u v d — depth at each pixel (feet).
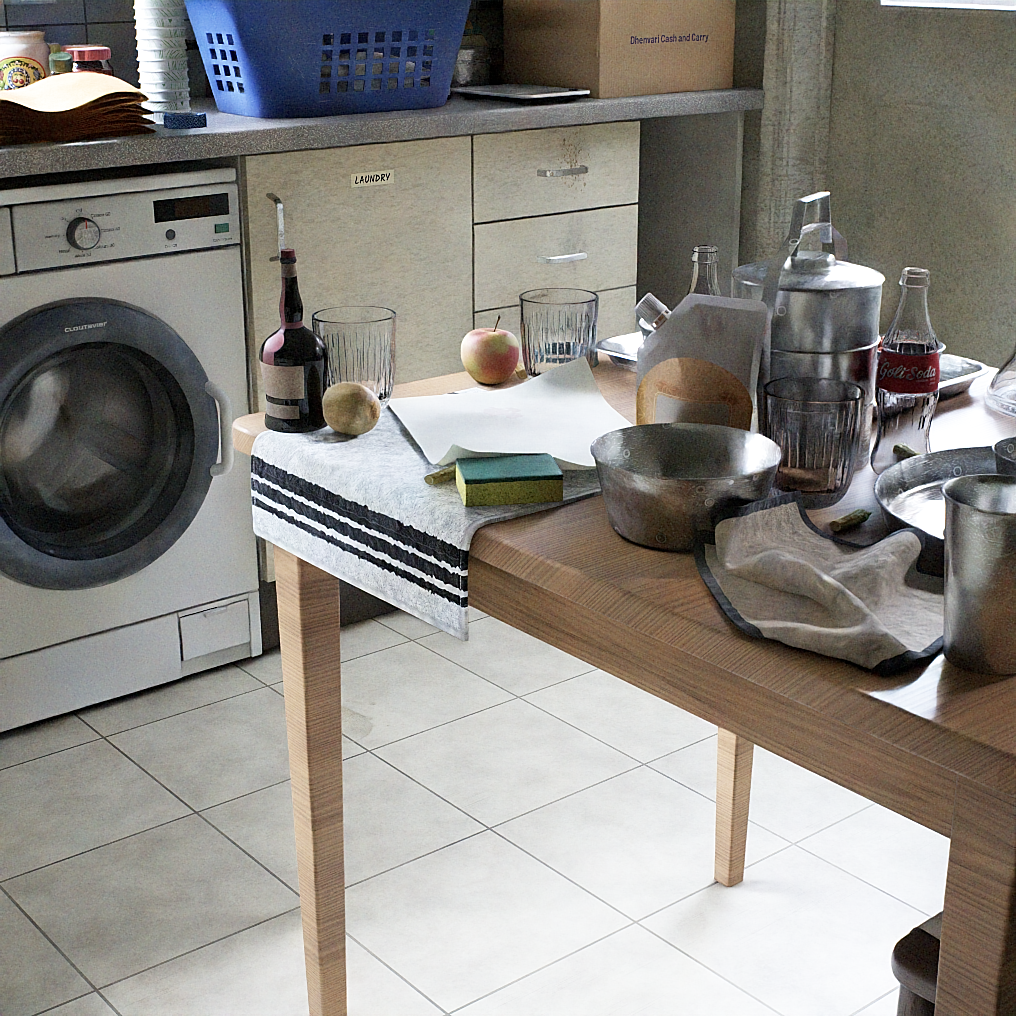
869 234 10.551
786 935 6.631
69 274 7.847
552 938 6.620
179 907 6.836
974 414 5.060
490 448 4.678
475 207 9.250
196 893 6.939
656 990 6.284
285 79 8.537
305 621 5.120
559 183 9.600
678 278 11.303
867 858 7.191
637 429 4.181
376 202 8.813
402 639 9.496
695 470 4.211
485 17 11.352
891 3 10.049
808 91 10.427
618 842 7.333
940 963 3.292
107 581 8.254
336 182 8.618
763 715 3.594
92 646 8.464
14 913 6.789
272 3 8.309
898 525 3.901
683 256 11.219
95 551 8.216
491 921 6.737
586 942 6.592
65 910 6.812
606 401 5.211
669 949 6.543
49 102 7.819
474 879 7.044
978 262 9.940
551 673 9.047
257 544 8.994
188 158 7.964
